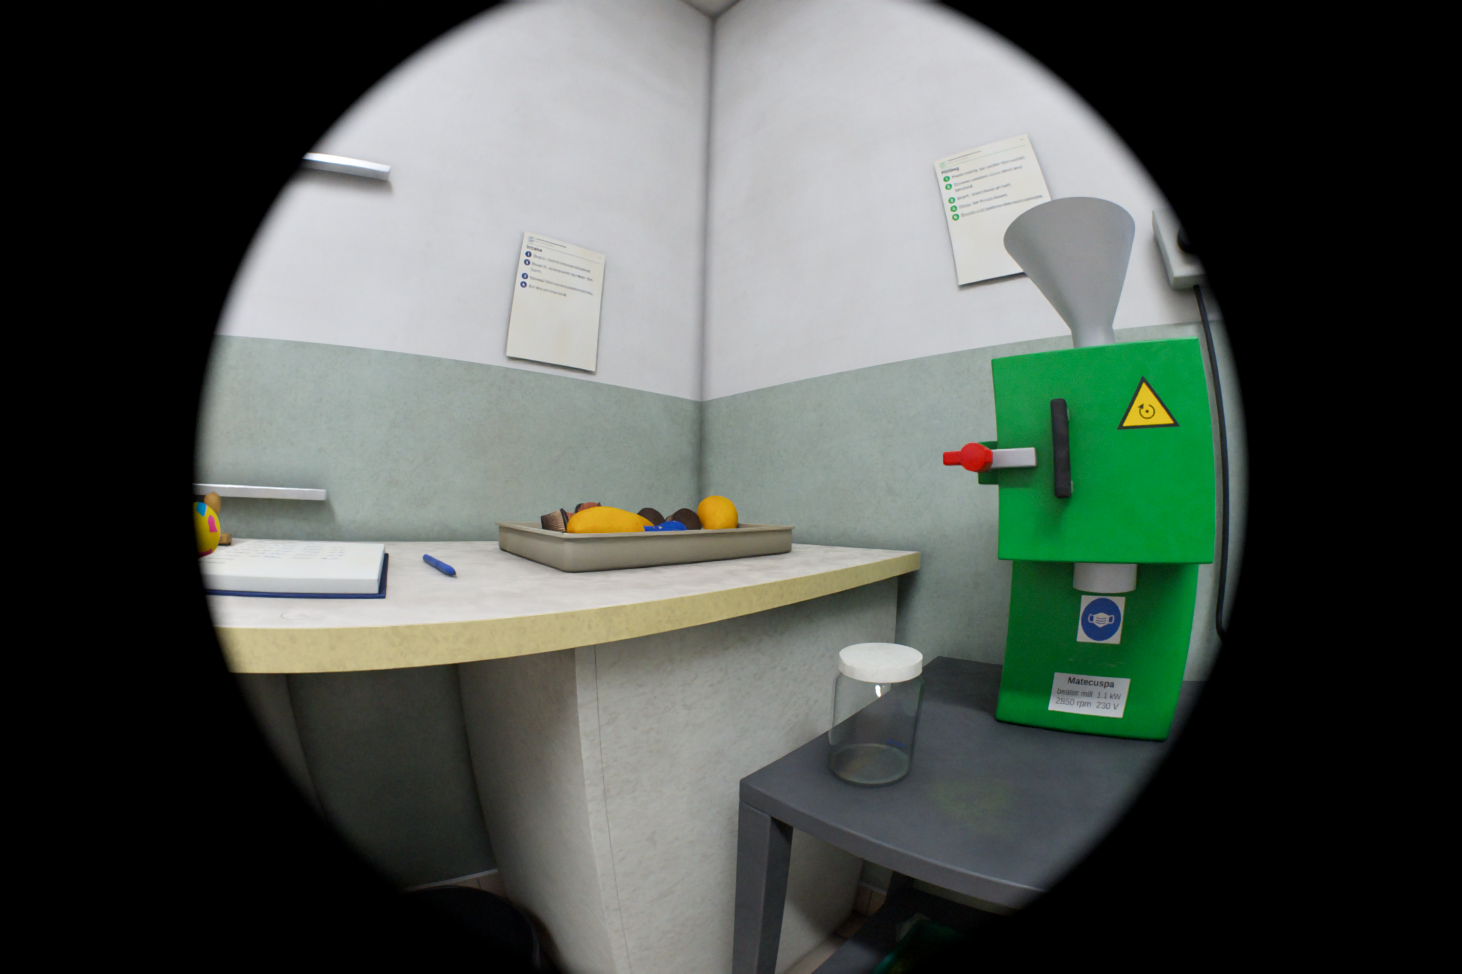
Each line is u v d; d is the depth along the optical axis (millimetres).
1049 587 411
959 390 738
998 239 660
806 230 990
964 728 436
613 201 1044
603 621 348
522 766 500
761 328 1087
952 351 746
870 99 841
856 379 894
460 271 795
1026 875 191
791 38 1017
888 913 570
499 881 738
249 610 196
